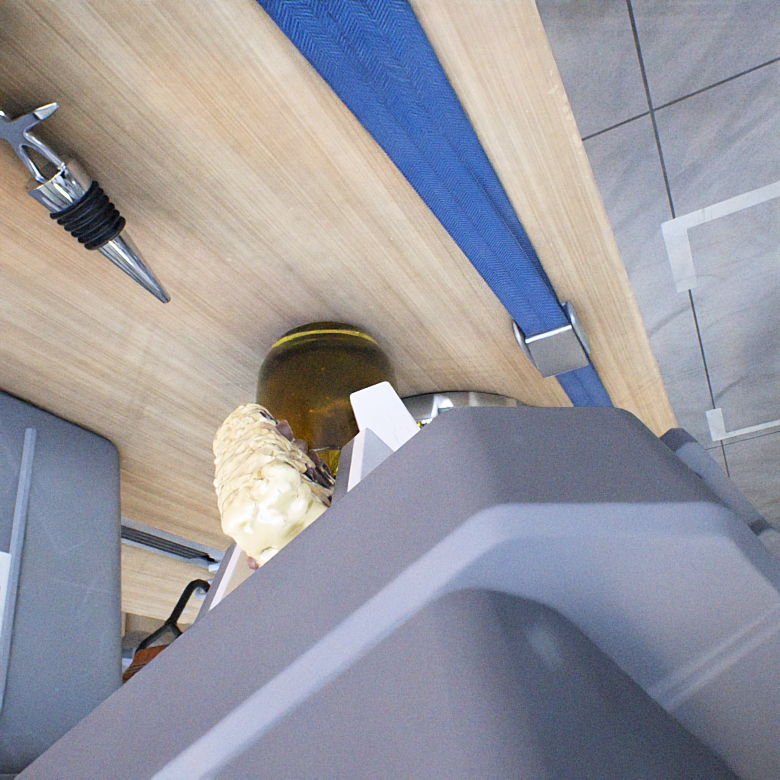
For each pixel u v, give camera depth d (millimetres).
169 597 859
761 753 70
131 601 858
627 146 1358
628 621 63
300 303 376
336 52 249
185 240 326
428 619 58
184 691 75
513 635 55
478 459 68
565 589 61
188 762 65
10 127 254
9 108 258
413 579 61
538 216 335
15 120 252
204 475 556
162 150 281
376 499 75
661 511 61
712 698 67
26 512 399
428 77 261
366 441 139
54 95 255
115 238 286
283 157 290
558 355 412
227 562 143
